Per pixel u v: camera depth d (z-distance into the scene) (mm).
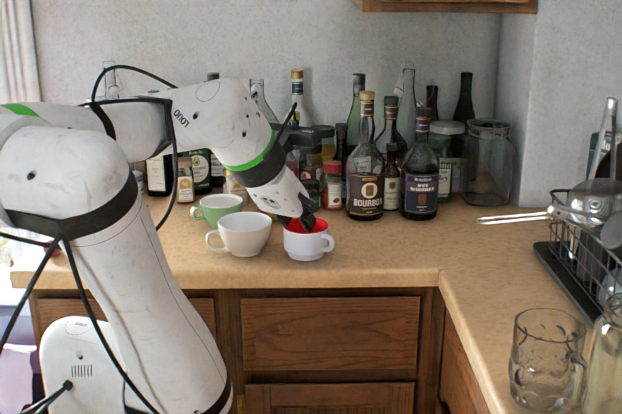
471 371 1138
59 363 1007
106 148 688
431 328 1428
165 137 1116
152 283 796
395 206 1654
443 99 1881
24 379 1593
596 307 1193
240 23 1809
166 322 841
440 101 1883
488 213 1643
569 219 1138
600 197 1262
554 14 1523
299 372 1463
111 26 1808
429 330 1430
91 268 746
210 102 1078
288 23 1810
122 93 1870
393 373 1465
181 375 889
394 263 1385
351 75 1858
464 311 1197
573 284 1278
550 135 1619
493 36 1823
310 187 1639
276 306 1388
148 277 786
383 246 1465
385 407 1473
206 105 1080
